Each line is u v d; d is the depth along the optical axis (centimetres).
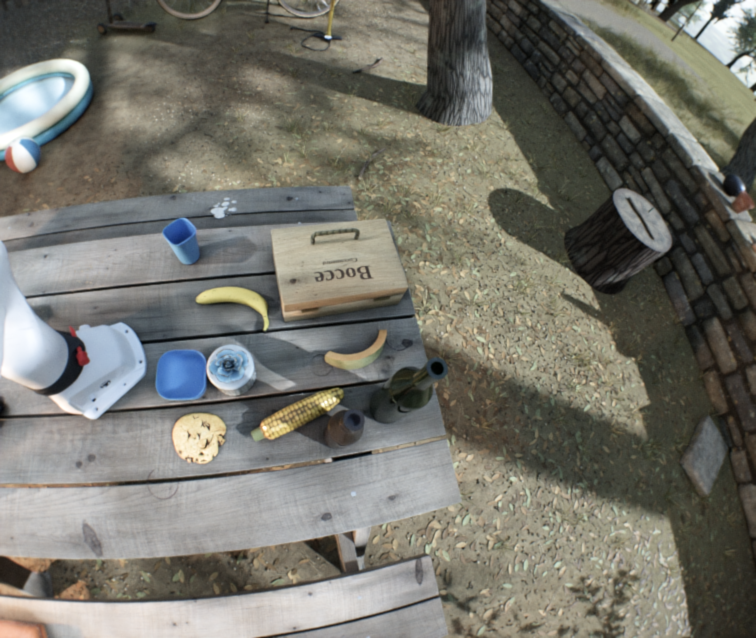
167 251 77.8
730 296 176.3
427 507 66.3
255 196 126.8
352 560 86.5
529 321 183.5
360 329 80.1
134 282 72.8
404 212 193.5
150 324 69.8
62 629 56.0
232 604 71.8
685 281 209.7
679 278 215.7
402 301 85.5
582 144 284.2
